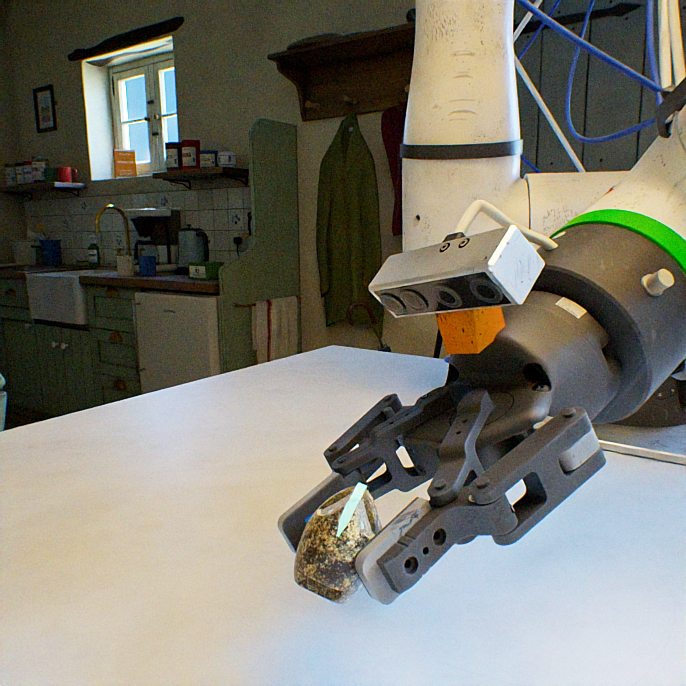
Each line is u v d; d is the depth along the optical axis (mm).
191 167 3041
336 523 230
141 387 2867
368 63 2537
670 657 300
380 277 320
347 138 2621
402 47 2421
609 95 2028
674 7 373
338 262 2700
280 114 2862
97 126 3763
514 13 2159
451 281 272
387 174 2590
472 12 569
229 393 791
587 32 2036
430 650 307
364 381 844
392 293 311
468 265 260
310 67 2706
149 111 3632
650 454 552
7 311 3578
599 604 343
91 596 356
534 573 374
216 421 676
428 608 341
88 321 3138
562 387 281
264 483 510
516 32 662
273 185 2726
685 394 632
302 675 291
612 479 510
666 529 426
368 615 335
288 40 2771
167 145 3097
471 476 256
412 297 301
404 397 763
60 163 3920
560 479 237
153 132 3641
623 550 399
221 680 288
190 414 703
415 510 237
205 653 307
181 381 2693
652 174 353
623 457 558
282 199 2783
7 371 3695
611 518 443
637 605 341
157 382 2790
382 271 324
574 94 2089
